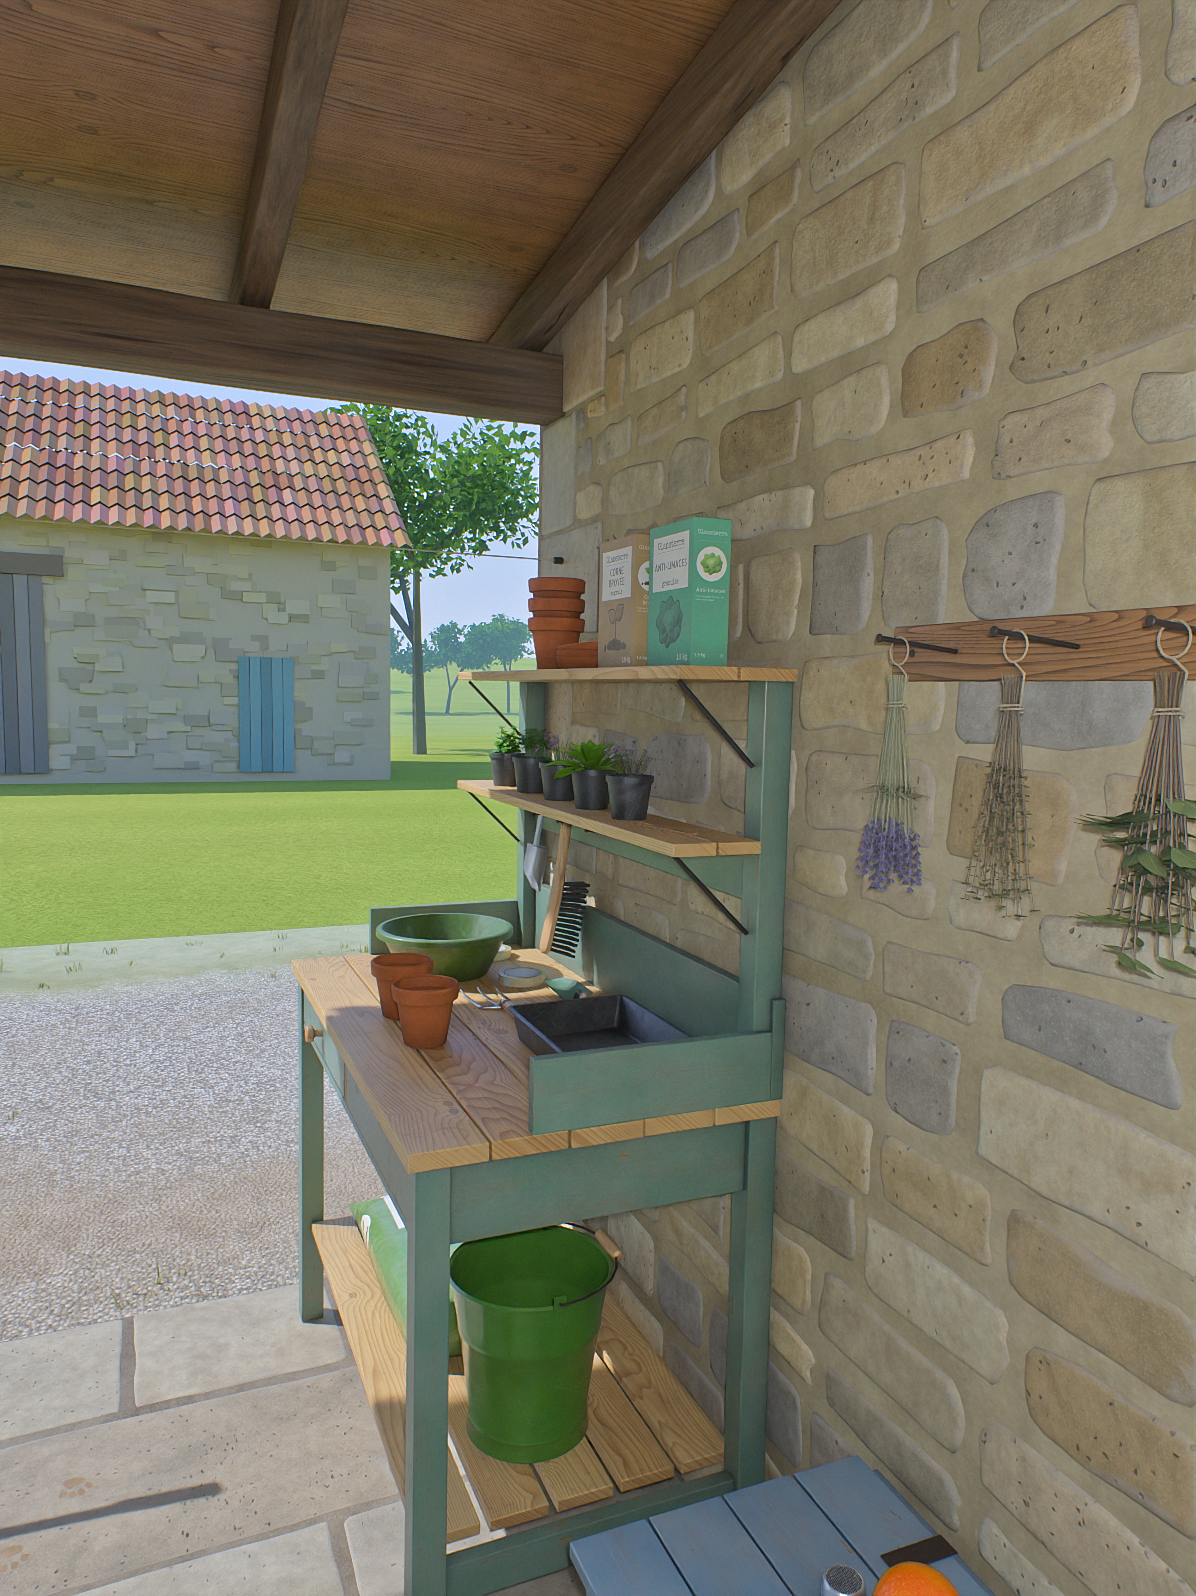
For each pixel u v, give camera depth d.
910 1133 1.468
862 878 1.545
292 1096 4.006
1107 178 1.145
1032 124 1.235
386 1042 1.967
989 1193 1.335
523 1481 1.753
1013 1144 1.289
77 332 2.142
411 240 2.275
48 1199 3.191
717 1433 1.875
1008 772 1.119
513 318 2.560
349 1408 2.293
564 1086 1.577
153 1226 3.041
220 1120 3.775
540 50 1.730
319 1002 2.208
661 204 1.967
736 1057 1.688
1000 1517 1.335
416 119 1.889
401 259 2.350
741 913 1.732
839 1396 1.626
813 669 1.642
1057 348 1.204
